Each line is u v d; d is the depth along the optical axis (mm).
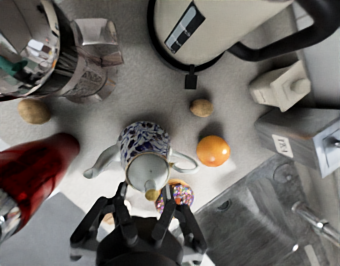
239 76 356
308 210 474
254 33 337
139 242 142
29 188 154
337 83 286
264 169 443
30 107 246
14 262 1325
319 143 261
